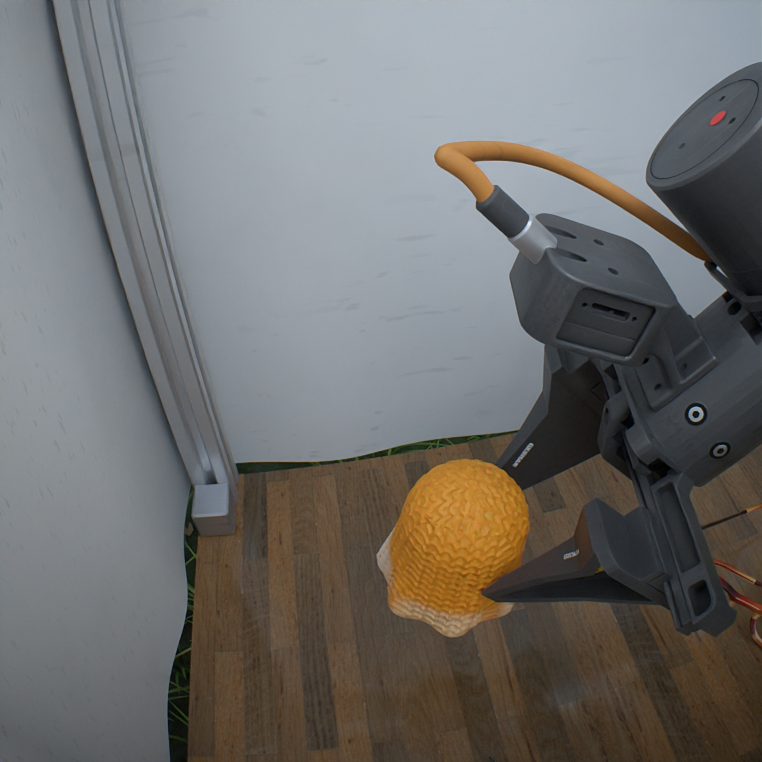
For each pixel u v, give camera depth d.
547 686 0.296
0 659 0.157
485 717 0.284
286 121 0.368
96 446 0.288
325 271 0.412
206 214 0.393
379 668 0.321
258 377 0.448
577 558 0.200
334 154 0.381
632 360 0.190
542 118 0.386
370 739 0.278
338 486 0.460
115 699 0.233
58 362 0.264
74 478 0.260
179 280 0.386
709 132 0.191
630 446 0.203
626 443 0.221
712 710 0.256
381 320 0.438
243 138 0.371
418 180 0.398
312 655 0.332
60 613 0.215
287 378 0.447
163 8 0.339
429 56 0.366
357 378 0.453
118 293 0.377
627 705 0.274
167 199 0.386
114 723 0.220
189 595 1.199
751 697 0.255
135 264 0.357
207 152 0.375
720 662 0.283
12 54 0.264
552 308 0.187
